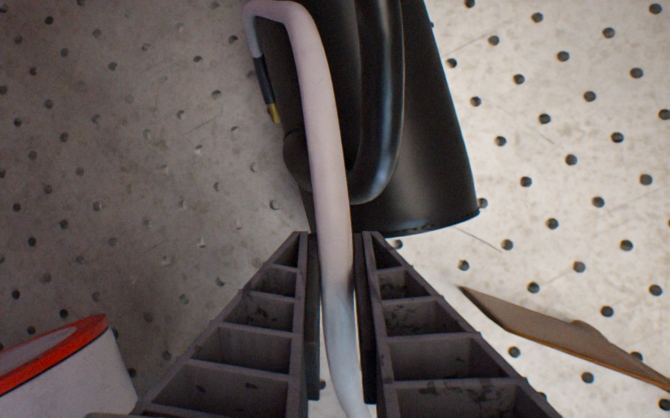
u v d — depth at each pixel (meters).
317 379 0.090
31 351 0.186
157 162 0.348
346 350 0.113
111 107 0.358
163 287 0.341
